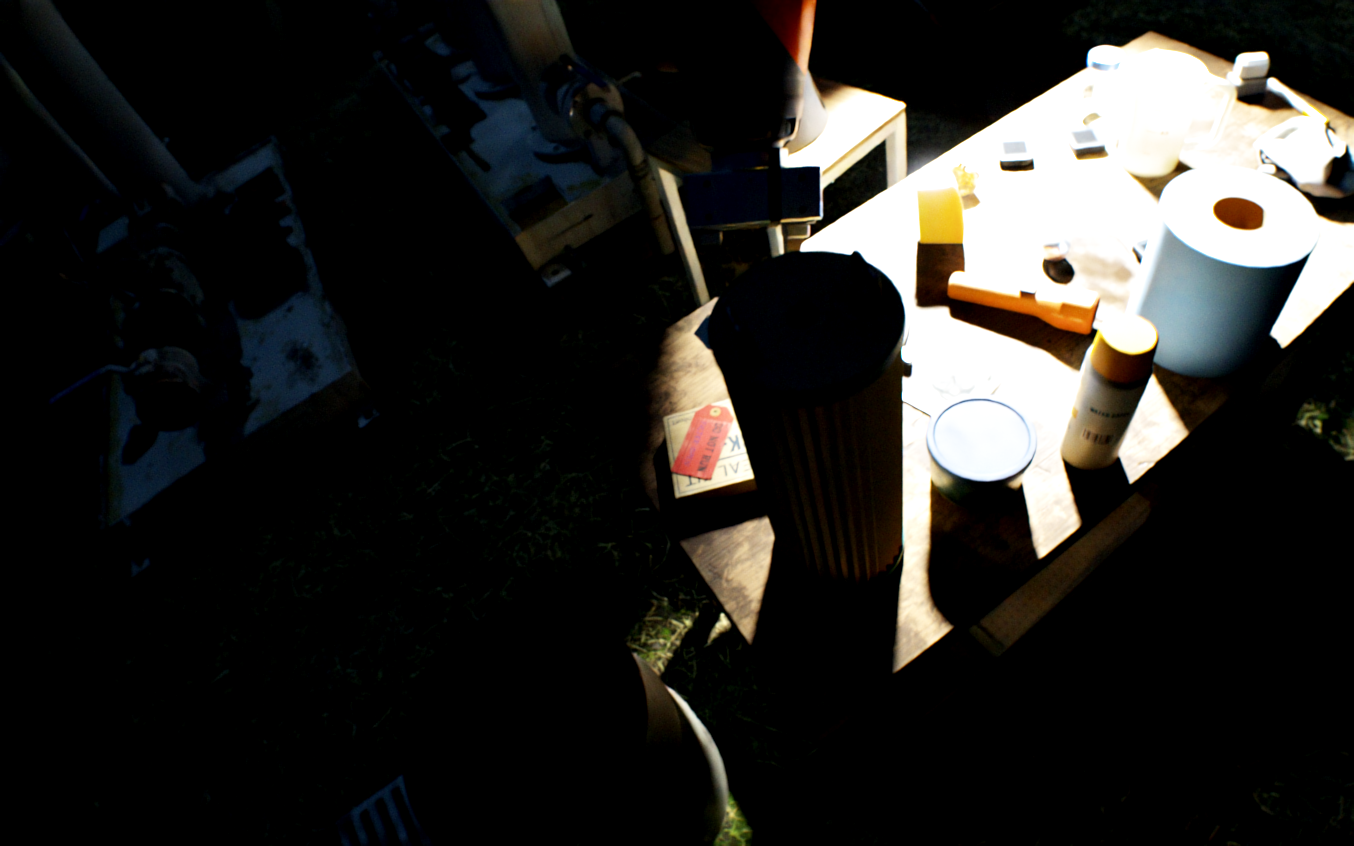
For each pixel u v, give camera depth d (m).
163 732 1.850
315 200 3.424
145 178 2.986
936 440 0.782
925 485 0.840
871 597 0.778
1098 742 1.337
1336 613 1.337
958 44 2.271
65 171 4.268
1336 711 1.233
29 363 3.307
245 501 2.307
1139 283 0.843
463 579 1.924
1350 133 1.000
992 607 0.761
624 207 2.438
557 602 1.124
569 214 2.343
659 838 1.122
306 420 2.254
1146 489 1.336
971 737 1.406
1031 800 1.309
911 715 1.211
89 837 1.696
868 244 1.100
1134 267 0.952
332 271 2.994
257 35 4.338
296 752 1.725
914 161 2.492
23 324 3.598
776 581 0.815
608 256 2.379
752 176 0.634
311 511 2.206
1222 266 0.701
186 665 1.969
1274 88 1.085
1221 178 0.762
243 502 2.306
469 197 2.851
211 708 1.861
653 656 1.671
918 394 0.914
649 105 2.582
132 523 2.105
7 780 1.859
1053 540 0.764
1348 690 1.246
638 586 1.784
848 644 0.754
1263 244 0.695
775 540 0.811
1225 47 2.499
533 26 2.245
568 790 1.519
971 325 0.962
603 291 2.484
